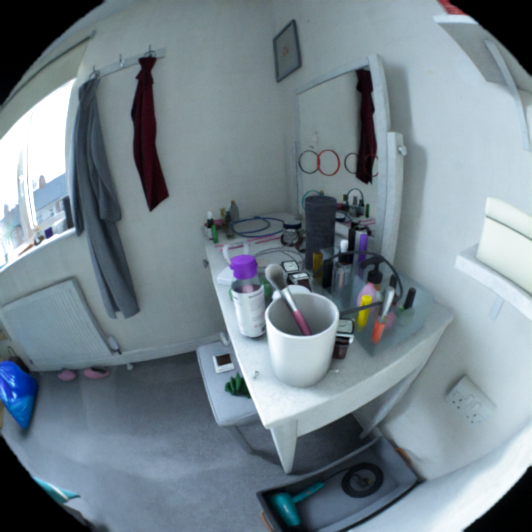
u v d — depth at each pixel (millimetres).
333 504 423
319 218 457
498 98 95
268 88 776
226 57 619
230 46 586
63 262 729
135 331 1069
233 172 928
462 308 335
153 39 400
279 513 383
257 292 304
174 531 227
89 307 889
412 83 263
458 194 294
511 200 177
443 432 344
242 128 843
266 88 773
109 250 800
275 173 1002
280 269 263
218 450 697
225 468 614
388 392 608
